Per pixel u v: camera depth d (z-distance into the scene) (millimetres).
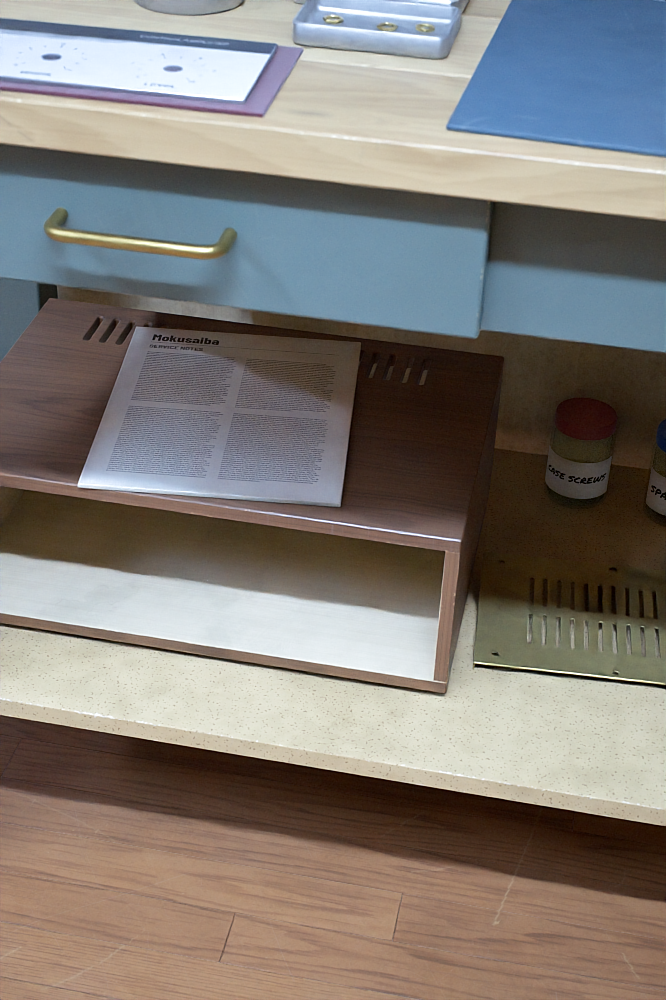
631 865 1530
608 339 1044
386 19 1136
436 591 1503
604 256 1014
